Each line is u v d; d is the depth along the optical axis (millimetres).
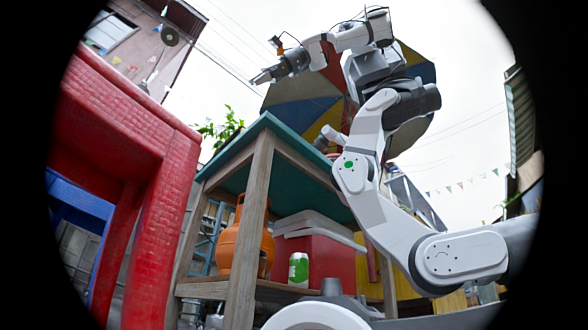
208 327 1898
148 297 192
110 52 3047
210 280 528
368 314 322
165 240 236
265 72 669
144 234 218
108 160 381
